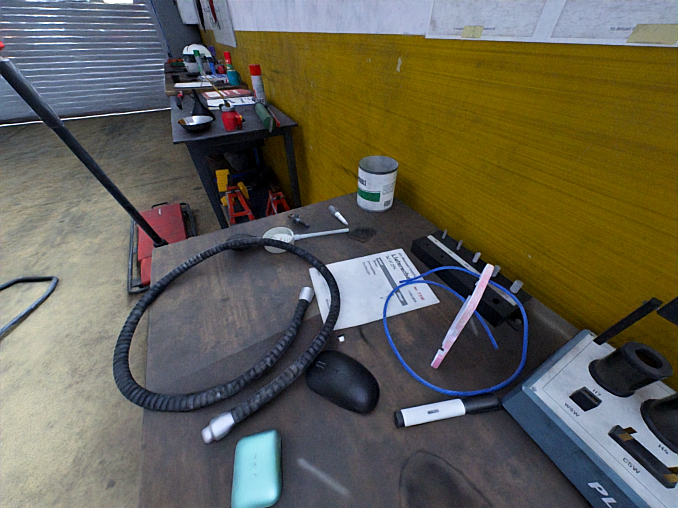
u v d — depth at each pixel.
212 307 0.424
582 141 0.335
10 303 1.431
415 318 0.409
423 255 0.498
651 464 0.217
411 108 0.579
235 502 0.235
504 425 0.299
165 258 0.513
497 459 0.275
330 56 0.810
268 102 1.639
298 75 1.080
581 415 0.251
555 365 0.288
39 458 0.917
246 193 1.903
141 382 1.115
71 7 3.698
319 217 0.628
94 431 0.979
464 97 0.459
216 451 0.279
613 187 0.323
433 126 0.541
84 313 1.384
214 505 0.248
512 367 0.351
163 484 0.259
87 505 0.827
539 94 0.360
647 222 0.306
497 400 0.304
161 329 0.392
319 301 0.432
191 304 0.428
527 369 0.349
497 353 0.366
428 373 0.344
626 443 0.228
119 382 0.320
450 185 0.552
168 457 0.275
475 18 0.400
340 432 0.293
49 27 3.705
